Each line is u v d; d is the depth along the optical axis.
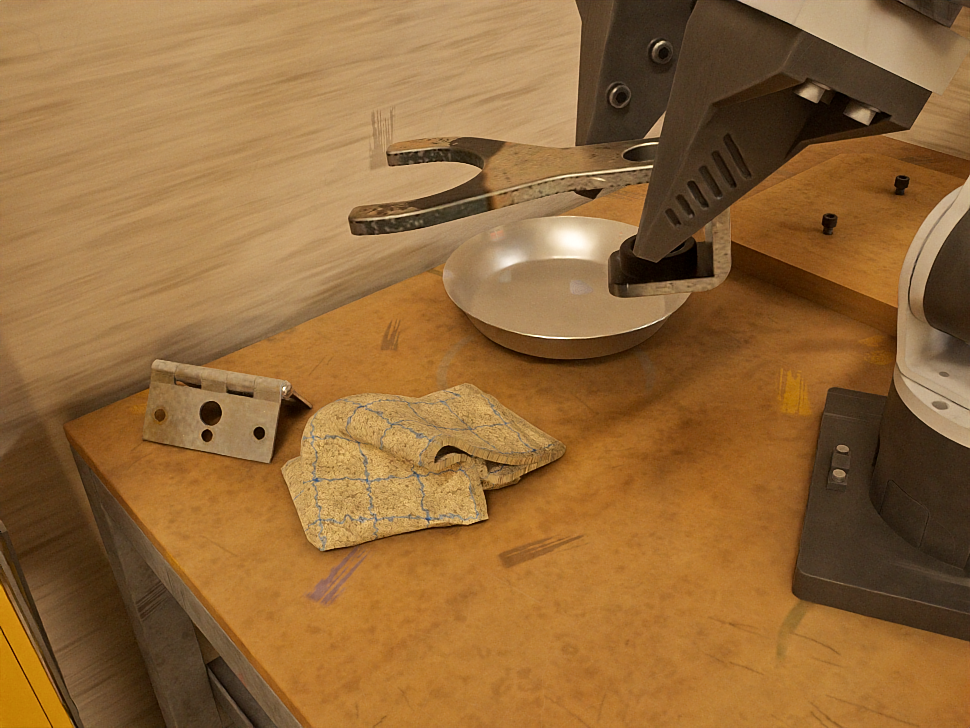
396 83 0.620
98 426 0.532
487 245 0.631
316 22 0.565
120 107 0.511
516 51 0.675
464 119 0.669
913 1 0.176
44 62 0.478
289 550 0.449
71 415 0.566
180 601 0.473
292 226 0.613
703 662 0.391
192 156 0.549
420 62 0.625
